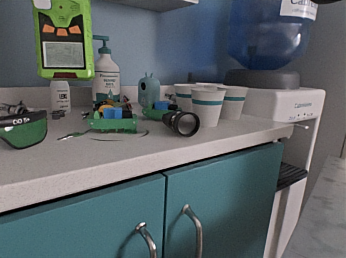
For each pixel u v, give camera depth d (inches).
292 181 33.03
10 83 24.87
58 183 11.18
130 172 13.40
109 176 12.67
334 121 37.03
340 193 21.98
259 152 21.76
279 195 33.04
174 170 16.69
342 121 36.19
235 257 23.86
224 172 19.40
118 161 12.83
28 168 11.57
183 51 36.69
